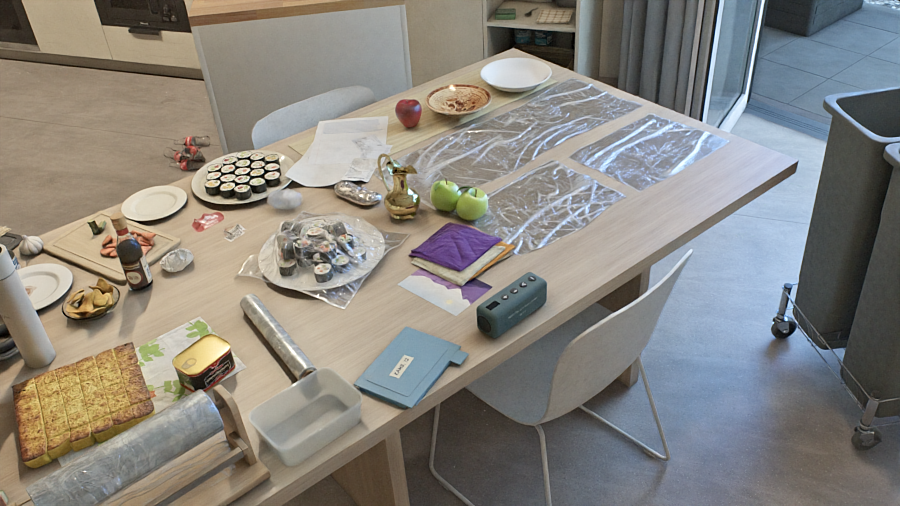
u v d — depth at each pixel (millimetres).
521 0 4017
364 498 2196
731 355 2679
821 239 2381
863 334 2252
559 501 2258
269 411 1561
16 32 4829
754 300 2893
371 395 1581
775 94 4157
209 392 1610
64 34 4716
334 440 1495
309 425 1527
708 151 2258
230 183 2191
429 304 1792
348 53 3023
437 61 4028
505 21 3816
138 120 4299
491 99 2581
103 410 1536
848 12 4928
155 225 2102
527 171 2222
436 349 1657
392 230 2029
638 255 1895
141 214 2134
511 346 1686
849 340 2336
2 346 1692
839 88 4174
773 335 2713
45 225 3525
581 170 2212
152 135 4153
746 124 3925
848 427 2415
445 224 2035
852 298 2374
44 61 4983
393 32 3002
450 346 1664
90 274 1945
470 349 1670
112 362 1642
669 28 3811
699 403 2519
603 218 2024
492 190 2154
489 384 2006
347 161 2308
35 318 1644
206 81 3004
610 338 1714
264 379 1631
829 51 4541
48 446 1473
